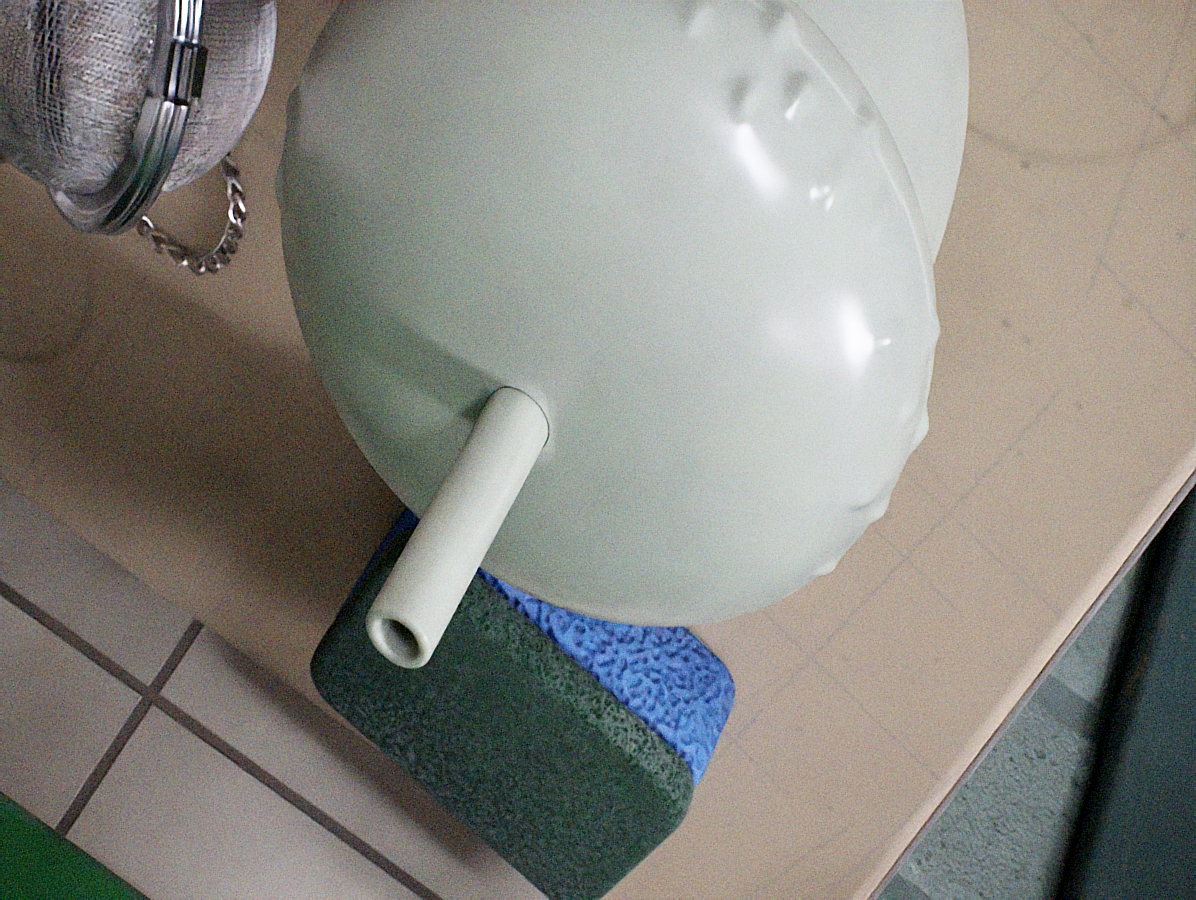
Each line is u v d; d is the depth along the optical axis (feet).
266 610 1.511
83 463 1.506
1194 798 1.754
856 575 1.237
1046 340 1.084
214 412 1.410
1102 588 1.168
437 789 1.363
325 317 0.857
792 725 1.336
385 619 0.764
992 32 0.997
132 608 1.542
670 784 1.264
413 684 1.311
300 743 1.530
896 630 1.248
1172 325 1.046
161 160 1.061
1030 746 1.786
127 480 1.495
